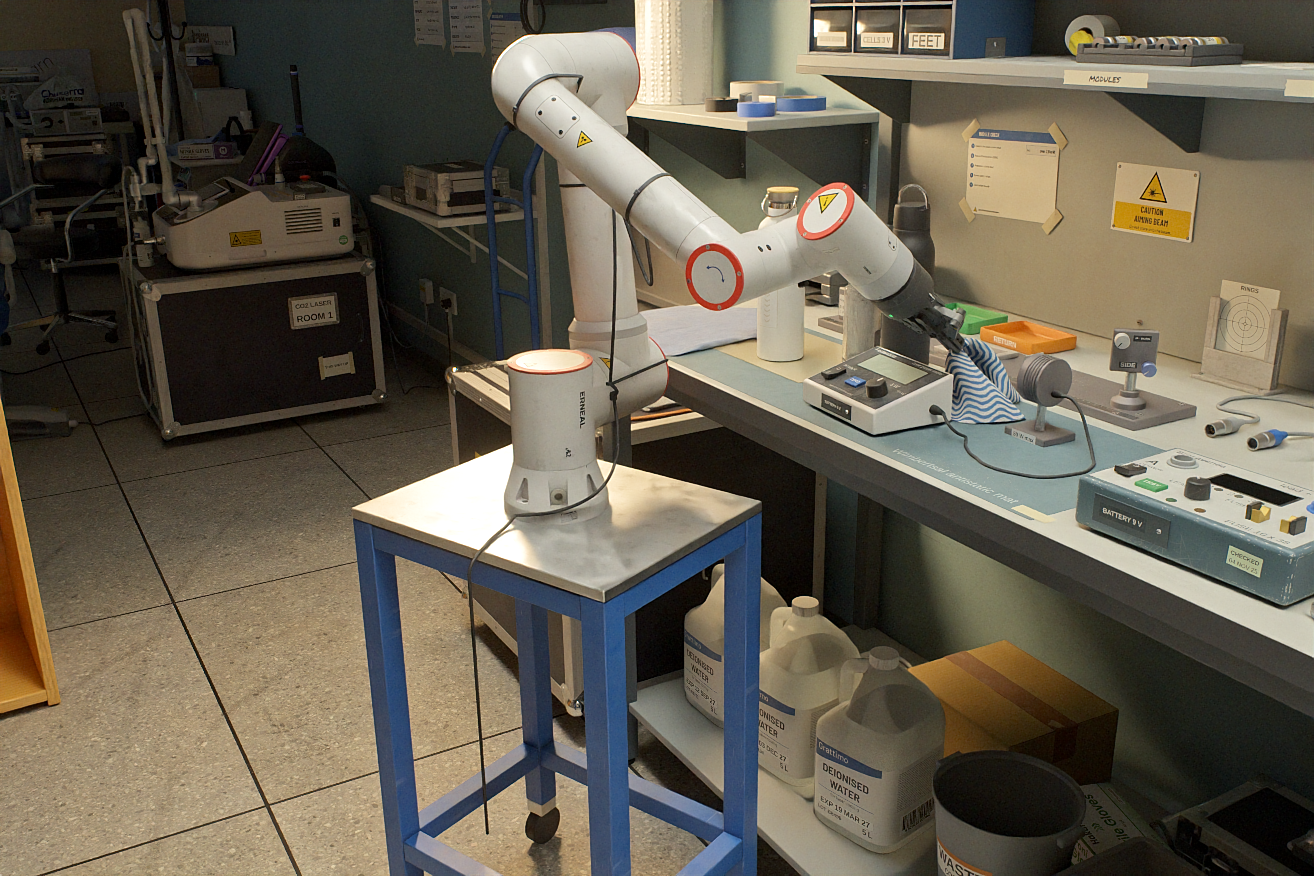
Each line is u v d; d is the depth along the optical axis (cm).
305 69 603.8
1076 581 132.2
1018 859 172.0
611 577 153.5
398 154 505.6
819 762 202.2
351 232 445.1
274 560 342.8
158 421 435.5
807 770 213.7
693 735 231.7
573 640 244.8
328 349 446.2
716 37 291.7
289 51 623.6
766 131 239.9
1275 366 171.6
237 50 722.7
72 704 272.6
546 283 397.9
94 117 705.3
